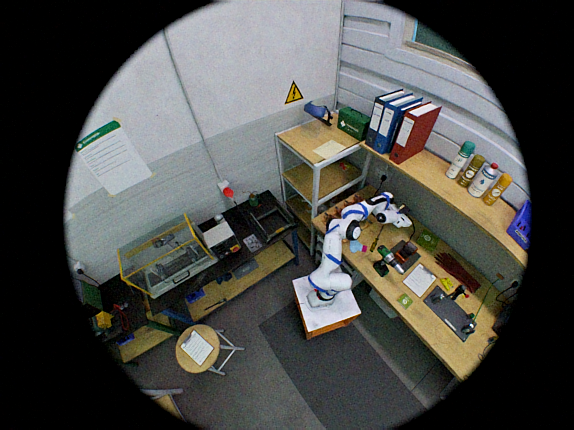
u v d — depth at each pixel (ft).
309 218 6.823
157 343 5.423
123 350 5.203
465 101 3.147
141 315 4.411
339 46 4.584
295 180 6.064
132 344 5.349
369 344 6.018
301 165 6.476
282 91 4.676
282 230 5.485
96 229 4.012
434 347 3.580
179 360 4.252
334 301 4.777
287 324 6.486
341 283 3.788
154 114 3.426
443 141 3.899
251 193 5.893
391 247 4.972
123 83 2.757
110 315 4.166
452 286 4.282
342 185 5.872
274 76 4.309
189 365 4.196
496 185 3.026
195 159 4.535
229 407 5.071
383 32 3.662
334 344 6.076
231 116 4.375
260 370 5.699
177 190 4.758
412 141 3.673
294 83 4.701
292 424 4.804
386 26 3.523
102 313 3.895
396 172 5.347
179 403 5.029
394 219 4.425
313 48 4.333
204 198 5.400
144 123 3.415
